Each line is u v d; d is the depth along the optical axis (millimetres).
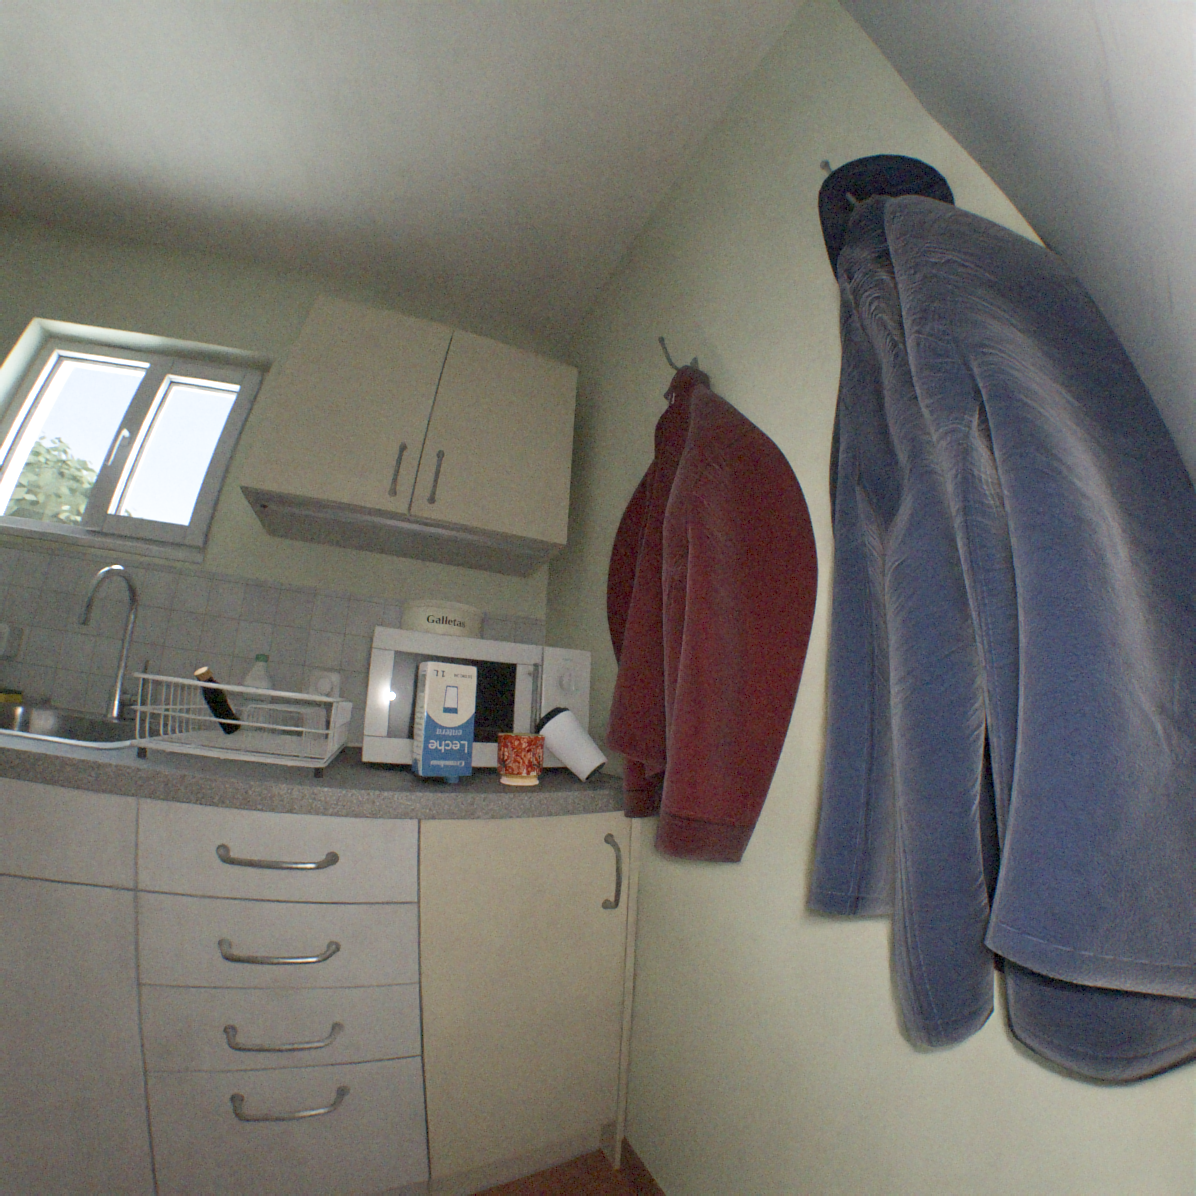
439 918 561
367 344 948
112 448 846
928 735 228
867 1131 262
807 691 489
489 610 1301
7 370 695
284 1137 356
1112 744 131
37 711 593
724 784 458
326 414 873
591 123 814
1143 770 123
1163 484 159
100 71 463
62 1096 246
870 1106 271
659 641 606
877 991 315
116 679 725
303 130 742
